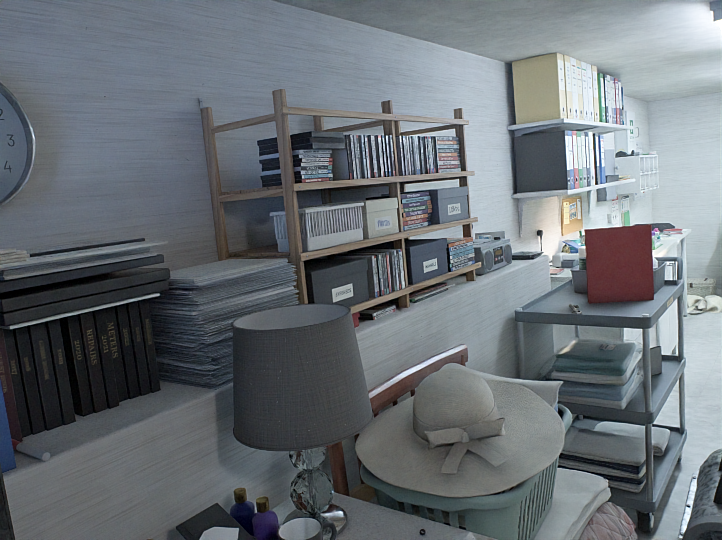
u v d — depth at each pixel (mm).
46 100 1339
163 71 1583
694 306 5652
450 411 1343
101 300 1153
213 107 1717
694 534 1856
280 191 1541
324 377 1129
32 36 1312
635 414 2217
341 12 2103
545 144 3249
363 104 2287
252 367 1136
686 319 5378
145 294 1232
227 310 1326
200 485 1237
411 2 2063
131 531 1110
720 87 5446
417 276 1974
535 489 1402
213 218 1712
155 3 1562
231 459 1304
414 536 1211
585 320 2276
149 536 1141
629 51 3317
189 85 1650
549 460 1287
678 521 2378
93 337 1194
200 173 1681
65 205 1375
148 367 1292
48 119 1343
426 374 1835
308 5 1988
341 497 1395
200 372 1311
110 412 1196
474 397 1357
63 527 1008
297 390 1115
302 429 1116
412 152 1949
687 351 4483
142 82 1534
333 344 1145
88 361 1186
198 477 1233
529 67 3244
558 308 2522
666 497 2560
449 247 2143
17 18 1286
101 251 1099
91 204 1426
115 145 1475
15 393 1086
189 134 1651
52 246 1327
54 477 996
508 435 1363
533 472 1253
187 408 1213
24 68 1300
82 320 1176
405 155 1907
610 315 2220
